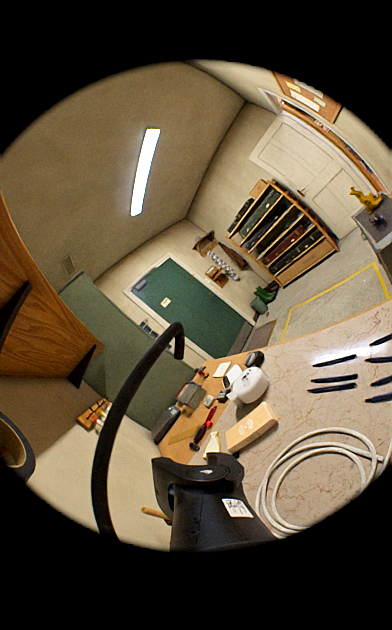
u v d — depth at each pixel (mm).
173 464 121
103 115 469
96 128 548
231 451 311
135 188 1531
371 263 1059
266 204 2019
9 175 277
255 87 445
